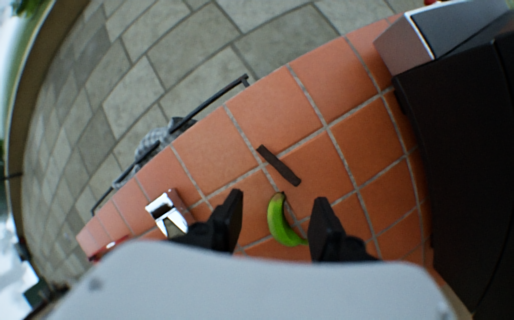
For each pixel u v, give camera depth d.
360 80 0.198
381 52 0.144
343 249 0.062
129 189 0.284
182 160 0.256
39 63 1.021
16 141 1.397
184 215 0.249
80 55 1.106
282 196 0.230
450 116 0.093
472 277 0.073
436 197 0.157
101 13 0.986
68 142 1.314
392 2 0.676
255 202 0.252
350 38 0.187
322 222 0.085
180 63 1.006
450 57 0.062
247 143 0.237
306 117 0.220
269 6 0.853
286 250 0.260
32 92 1.222
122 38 1.018
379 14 0.734
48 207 1.716
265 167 0.240
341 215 0.237
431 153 0.144
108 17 0.990
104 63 1.082
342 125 0.214
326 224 0.079
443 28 0.064
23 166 1.829
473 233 0.084
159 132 0.311
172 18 0.944
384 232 0.232
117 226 0.311
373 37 0.179
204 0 0.889
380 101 0.199
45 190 1.643
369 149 0.214
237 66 0.966
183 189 0.265
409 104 0.150
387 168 0.214
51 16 0.674
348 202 0.232
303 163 0.232
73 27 1.054
